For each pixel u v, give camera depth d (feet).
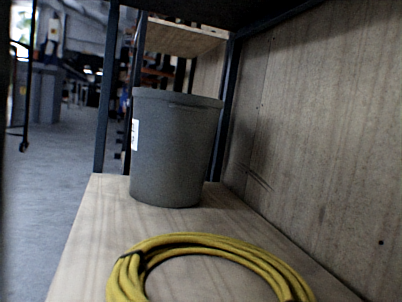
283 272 1.802
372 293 1.778
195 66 6.813
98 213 2.485
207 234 2.186
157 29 4.529
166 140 2.731
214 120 2.944
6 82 0.304
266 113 3.325
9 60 0.305
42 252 2.851
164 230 2.353
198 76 6.449
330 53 2.382
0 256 0.340
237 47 4.027
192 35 4.583
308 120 2.576
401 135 1.708
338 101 2.241
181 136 2.737
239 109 4.079
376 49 1.941
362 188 1.940
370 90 1.958
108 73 3.606
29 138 8.917
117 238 2.092
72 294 1.431
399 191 1.683
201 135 2.838
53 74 12.682
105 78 3.606
